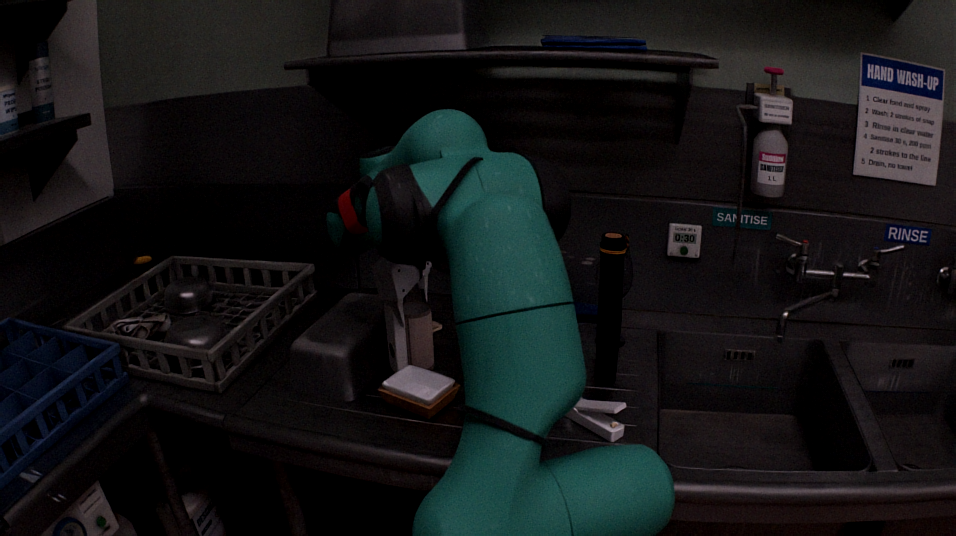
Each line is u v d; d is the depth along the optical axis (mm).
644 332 1426
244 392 1230
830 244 1329
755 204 1377
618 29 1326
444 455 1016
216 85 1641
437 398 1138
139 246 1894
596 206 1461
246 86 1618
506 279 529
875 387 1317
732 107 1318
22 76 1374
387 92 1525
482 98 1471
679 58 1001
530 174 645
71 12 1543
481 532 488
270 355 1377
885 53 1150
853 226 1295
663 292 1493
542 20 1364
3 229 1417
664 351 1433
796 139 1299
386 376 1289
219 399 1202
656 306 1511
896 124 1195
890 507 815
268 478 1966
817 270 1303
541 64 1404
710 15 1254
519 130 1477
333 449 1051
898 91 1165
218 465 2017
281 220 1702
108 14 1647
